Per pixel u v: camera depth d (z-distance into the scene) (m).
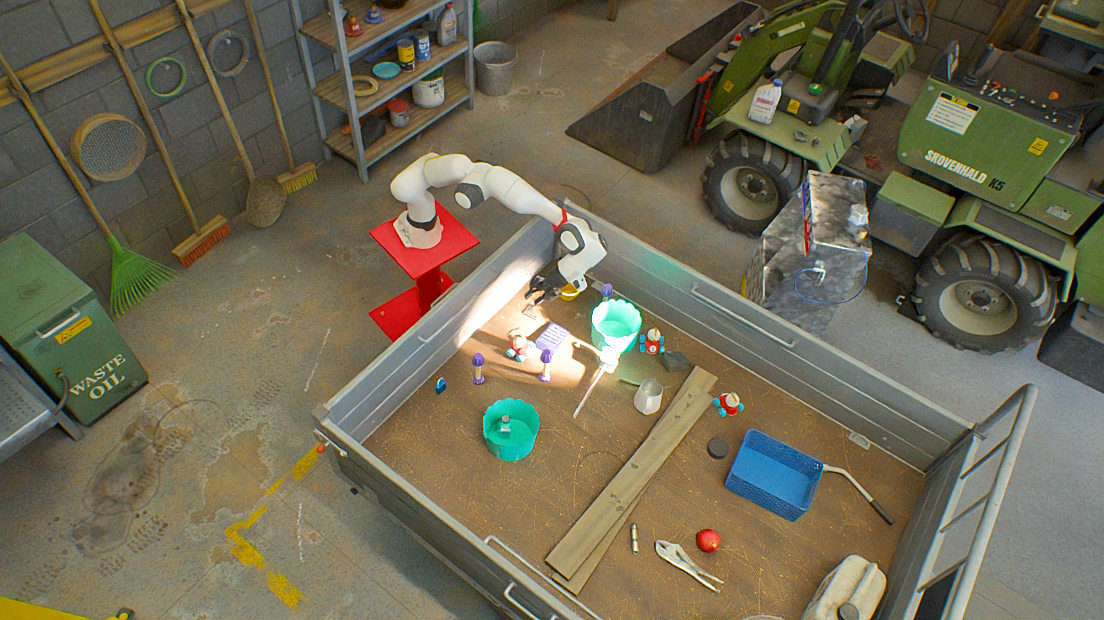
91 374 2.841
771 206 3.807
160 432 3.020
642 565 2.250
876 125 3.890
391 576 2.711
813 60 3.565
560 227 2.444
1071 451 3.247
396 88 3.857
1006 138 3.021
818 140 3.420
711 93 4.181
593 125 4.262
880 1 3.023
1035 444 3.258
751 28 3.667
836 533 2.356
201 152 3.444
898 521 2.395
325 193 3.998
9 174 2.754
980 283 3.375
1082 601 2.815
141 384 3.132
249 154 3.698
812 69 3.598
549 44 5.100
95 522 2.762
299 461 2.980
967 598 1.616
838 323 3.638
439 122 4.459
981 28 4.784
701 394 2.614
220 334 3.356
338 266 3.666
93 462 2.916
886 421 2.473
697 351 2.790
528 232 2.718
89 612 2.558
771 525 2.360
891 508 2.424
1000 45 4.737
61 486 2.844
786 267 3.254
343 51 3.399
